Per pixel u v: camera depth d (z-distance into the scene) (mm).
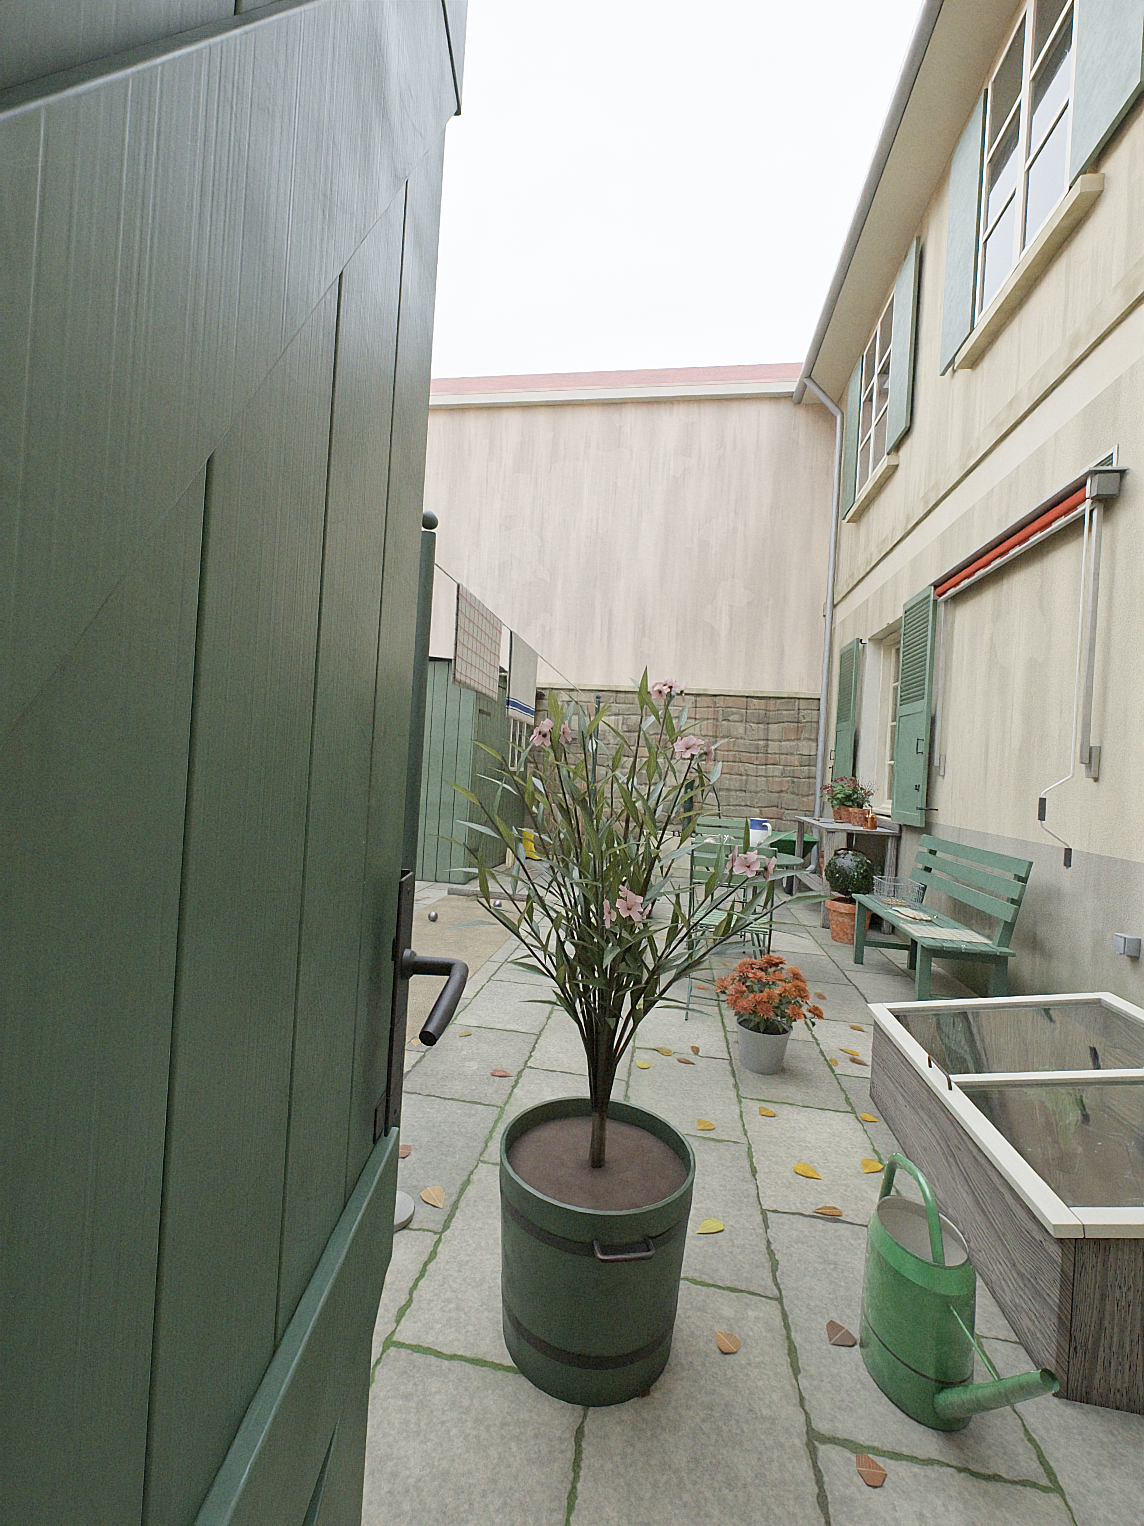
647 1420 1184
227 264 225
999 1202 1512
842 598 7390
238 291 233
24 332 145
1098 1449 1180
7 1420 176
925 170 5080
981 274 4147
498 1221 1673
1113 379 2863
